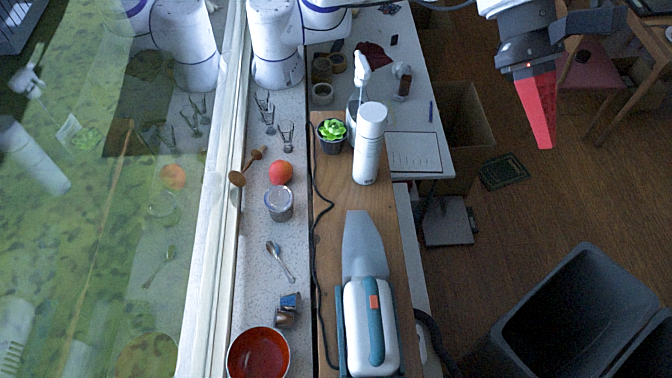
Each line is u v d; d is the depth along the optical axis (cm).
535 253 229.8
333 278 91.5
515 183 256.2
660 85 277.9
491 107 292.6
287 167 121.4
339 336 80.6
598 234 236.0
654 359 137.2
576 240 234.0
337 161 109.6
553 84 48.1
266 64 142.8
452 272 224.0
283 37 134.2
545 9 43.1
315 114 119.2
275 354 97.3
